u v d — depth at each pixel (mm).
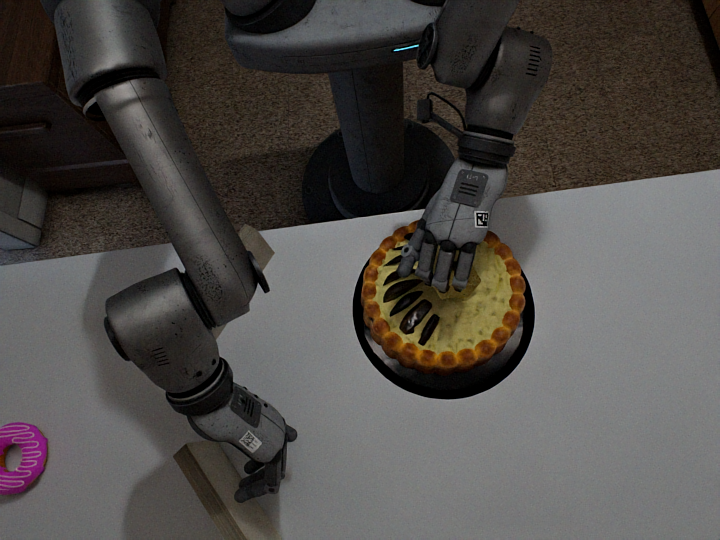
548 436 626
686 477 593
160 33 1759
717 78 1542
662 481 595
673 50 1593
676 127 1507
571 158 1517
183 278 394
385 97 989
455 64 449
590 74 1603
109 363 730
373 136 1111
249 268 406
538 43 461
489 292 631
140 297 374
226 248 392
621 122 1535
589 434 621
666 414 617
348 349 693
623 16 1658
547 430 628
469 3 409
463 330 622
